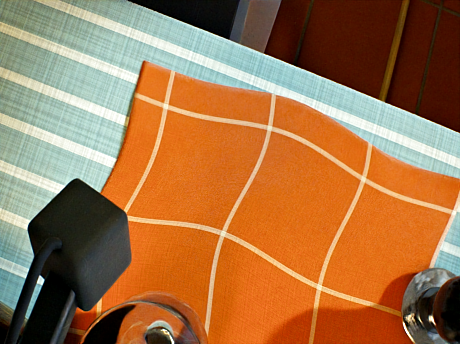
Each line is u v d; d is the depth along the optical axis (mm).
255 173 577
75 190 206
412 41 1554
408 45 1552
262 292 563
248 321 559
